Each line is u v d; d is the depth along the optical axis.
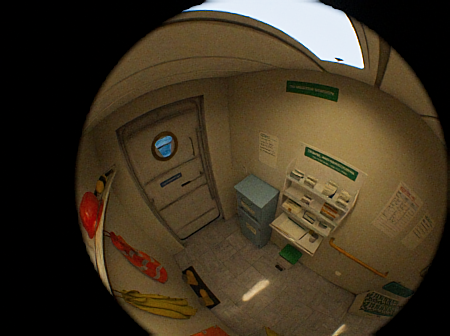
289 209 1.074
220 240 1.835
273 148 1.043
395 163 0.398
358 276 0.853
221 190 1.736
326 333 0.503
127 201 0.697
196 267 1.406
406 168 0.338
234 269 1.485
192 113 1.043
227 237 1.892
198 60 0.303
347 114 0.517
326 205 0.850
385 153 0.434
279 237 1.670
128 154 0.659
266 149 1.105
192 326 0.337
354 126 0.521
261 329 0.674
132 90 0.236
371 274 0.697
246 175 1.536
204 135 1.238
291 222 1.205
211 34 0.119
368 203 0.627
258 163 1.275
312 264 1.406
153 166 0.961
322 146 0.736
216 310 0.925
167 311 0.232
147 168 0.907
